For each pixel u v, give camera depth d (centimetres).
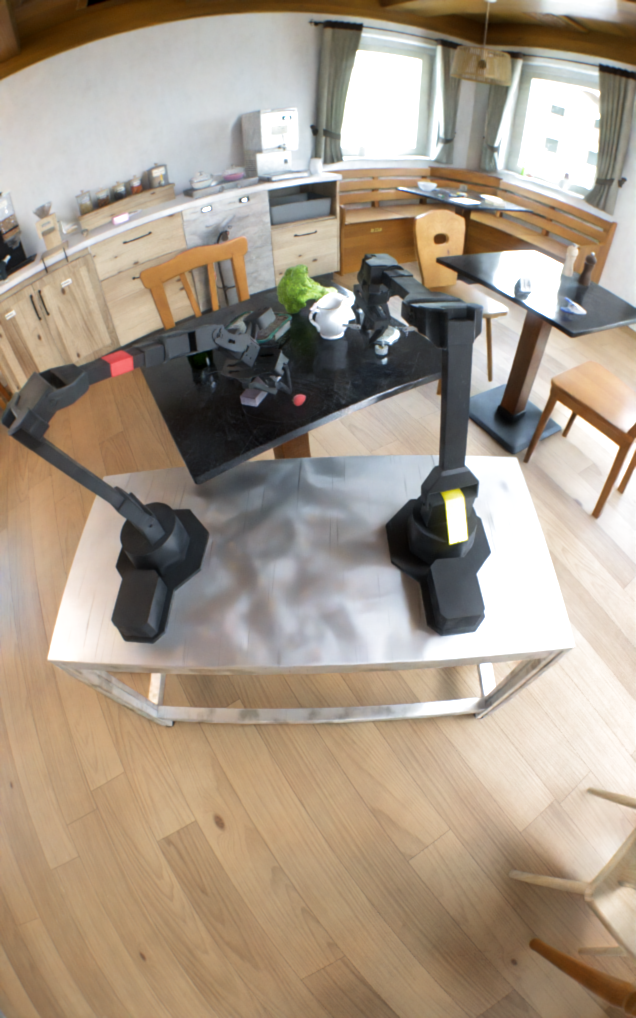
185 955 82.7
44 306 160.7
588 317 120.8
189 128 159.0
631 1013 36.2
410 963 86.8
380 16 120.6
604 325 119.0
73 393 41.5
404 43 156.7
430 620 73.4
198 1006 73.5
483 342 240.3
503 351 236.2
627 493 178.9
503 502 89.0
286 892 97.2
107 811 103.2
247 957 85.1
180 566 77.0
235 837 104.5
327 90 173.4
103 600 73.4
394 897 97.8
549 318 115.6
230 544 81.0
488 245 296.9
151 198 178.9
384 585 77.6
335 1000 79.6
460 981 83.2
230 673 72.5
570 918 91.8
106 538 80.9
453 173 277.5
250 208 198.2
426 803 112.5
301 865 101.7
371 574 78.7
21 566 146.4
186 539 78.6
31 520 159.4
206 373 90.7
